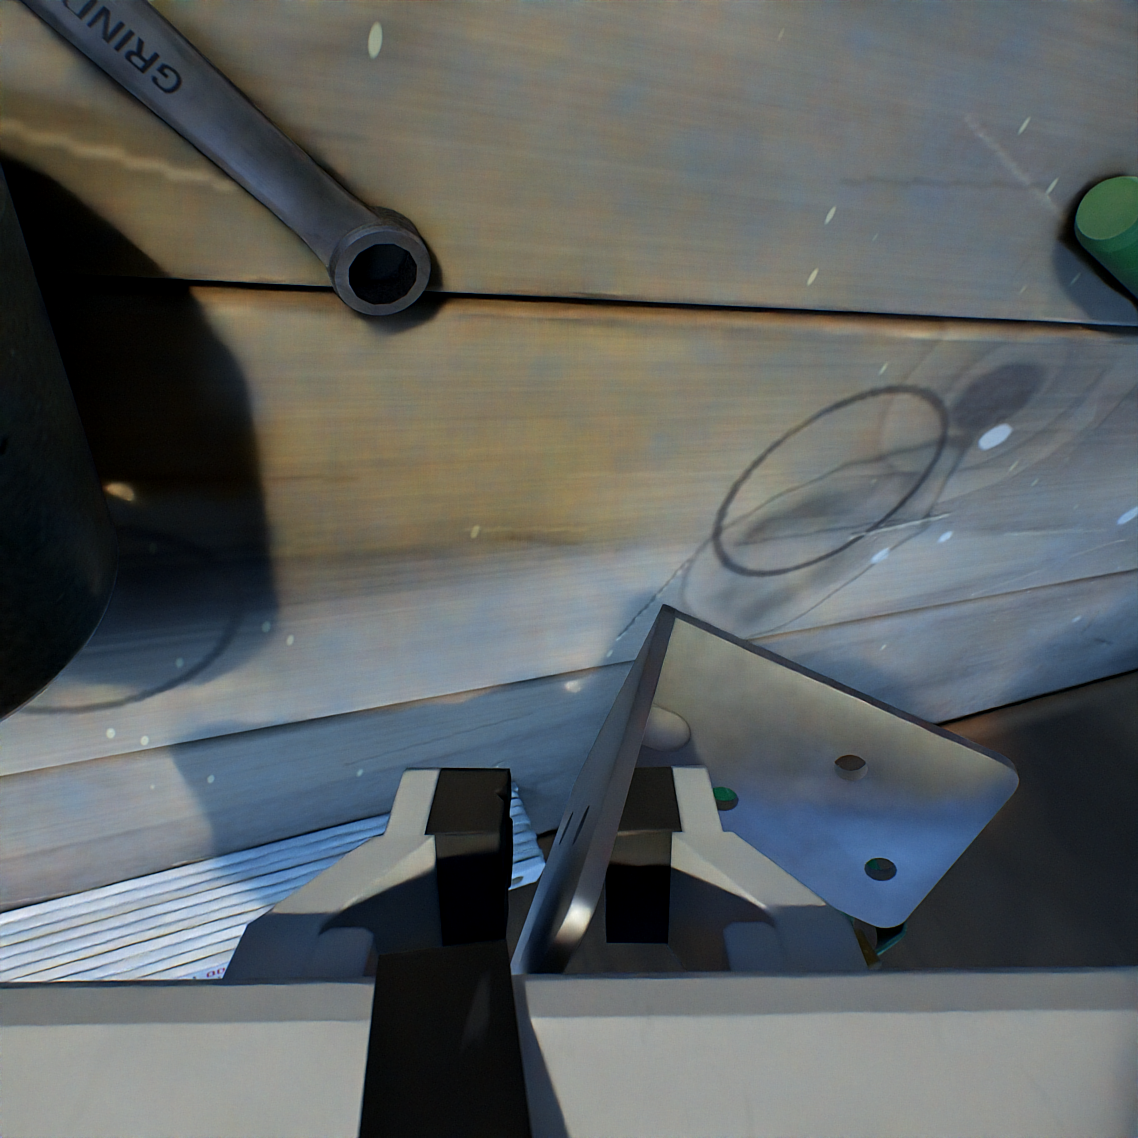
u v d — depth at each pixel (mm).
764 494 262
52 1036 73
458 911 117
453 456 198
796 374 225
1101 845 500
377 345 168
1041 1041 73
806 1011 76
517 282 170
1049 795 514
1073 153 205
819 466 262
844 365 230
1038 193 211
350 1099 68
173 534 183
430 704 278
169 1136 65
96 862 268
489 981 78
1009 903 455
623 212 168
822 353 223
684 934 114
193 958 274
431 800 119
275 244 146
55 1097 68
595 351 192
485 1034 71
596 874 90
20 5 110
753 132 166
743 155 169
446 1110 63
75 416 118
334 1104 68
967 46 171
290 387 167
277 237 145
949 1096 69
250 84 127
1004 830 486
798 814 147
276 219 143
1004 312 242
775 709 139
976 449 293
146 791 250
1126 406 313
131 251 137
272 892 293
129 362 151
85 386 151
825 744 140
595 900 88
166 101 118
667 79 151
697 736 144
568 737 336
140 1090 69
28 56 114
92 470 125
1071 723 562
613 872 115
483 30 134
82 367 148
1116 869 492
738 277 193
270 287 156
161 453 167
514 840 328
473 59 136
